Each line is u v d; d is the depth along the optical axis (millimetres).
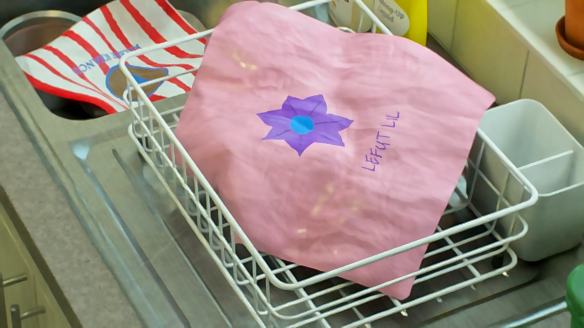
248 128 1774
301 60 1848
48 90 2089
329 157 1732
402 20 1924
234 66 1843
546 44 1843
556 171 1765
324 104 1808
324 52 1866
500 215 1650
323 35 1878
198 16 2360
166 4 2233
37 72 2117
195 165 1688
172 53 2238
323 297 1724
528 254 1760
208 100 1818
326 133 1769
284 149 1743
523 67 1903
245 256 1766
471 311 1709
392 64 1831
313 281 1567
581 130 1830
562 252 1783
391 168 1729
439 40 2073
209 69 1845
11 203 1809
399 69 1822
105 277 1726
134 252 1754
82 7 2303
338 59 1868
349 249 1694
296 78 1837
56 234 1773
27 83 1966
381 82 1806
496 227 1796
